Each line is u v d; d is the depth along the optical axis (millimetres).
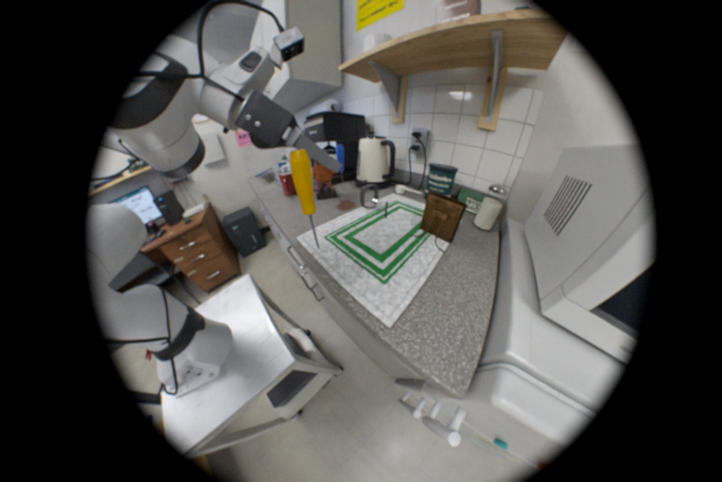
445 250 289
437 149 504
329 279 231
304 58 402
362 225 357
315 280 518
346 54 488
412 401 556
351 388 622
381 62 315
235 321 288
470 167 450
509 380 94
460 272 239
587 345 82
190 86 69
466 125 385
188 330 152
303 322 941
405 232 334
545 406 59
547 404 59
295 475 234
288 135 159
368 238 315
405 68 342
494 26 100
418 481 233
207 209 988
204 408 117
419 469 277
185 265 758
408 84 430
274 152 1503
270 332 284
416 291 208
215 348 196
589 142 152
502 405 78
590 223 92
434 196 278
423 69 333
